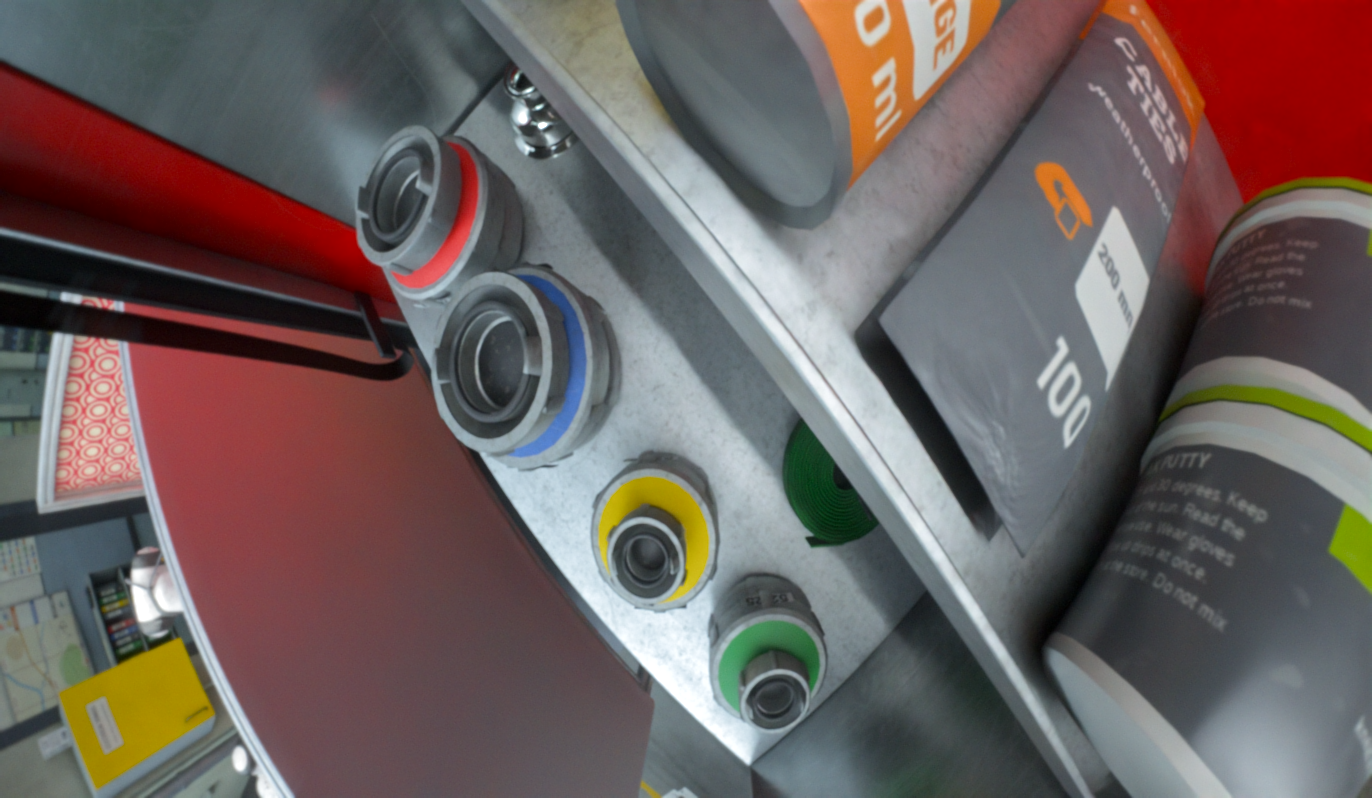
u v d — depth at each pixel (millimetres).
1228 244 80
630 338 346
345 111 227
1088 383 77
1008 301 79
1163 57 78
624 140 84
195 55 95
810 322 105
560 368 230
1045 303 77
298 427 509
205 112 119
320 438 554
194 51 93
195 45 92
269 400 463
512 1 108
